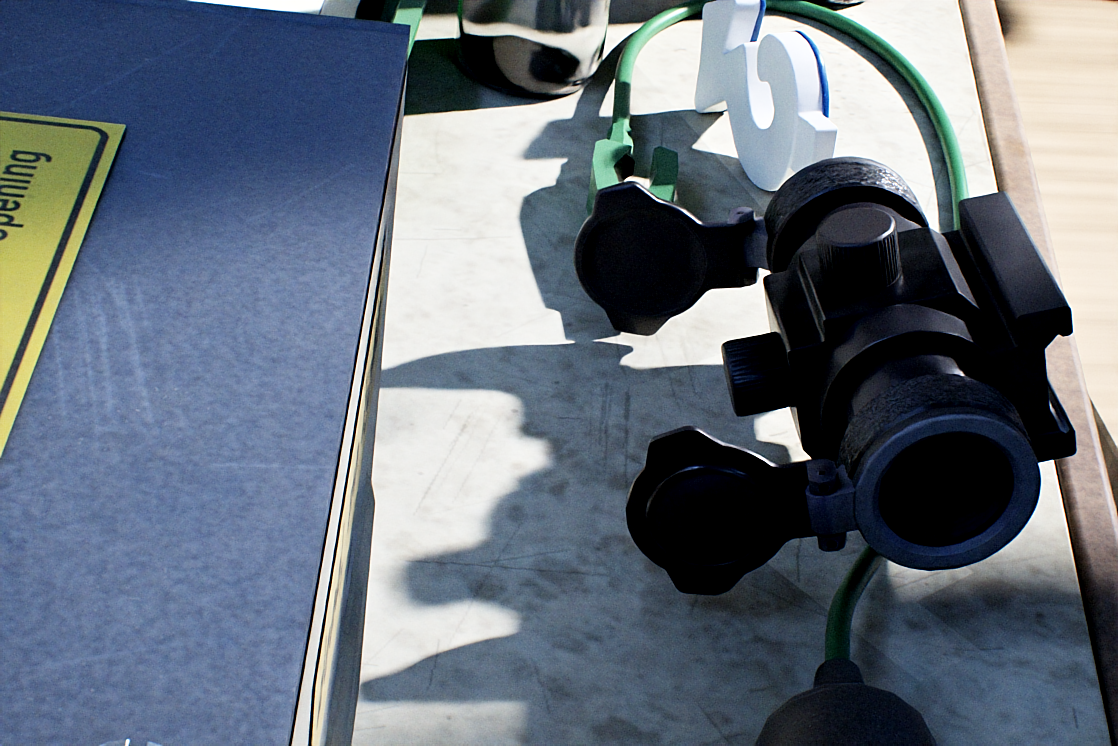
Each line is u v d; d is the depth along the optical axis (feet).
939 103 2.040
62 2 0.932
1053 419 1.475
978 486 1.422
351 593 0.915
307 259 0.790
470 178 1.863
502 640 1.396
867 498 1.365
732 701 1.373
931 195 1.926
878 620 1.452
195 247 0.788
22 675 0.603
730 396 1.521
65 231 0.785
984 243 1.496
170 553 0.652
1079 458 1.626
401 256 1.751
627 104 1.935
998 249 1.487
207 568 0.648
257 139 0.856
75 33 0.911
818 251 1.473
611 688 1.371
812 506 1.369
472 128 1.934
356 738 1.311
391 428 1.565
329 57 0.918
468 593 1.429
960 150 2.000
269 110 0.876
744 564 1.414
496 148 1.909
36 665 0.607
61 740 0.585
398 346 1.649
